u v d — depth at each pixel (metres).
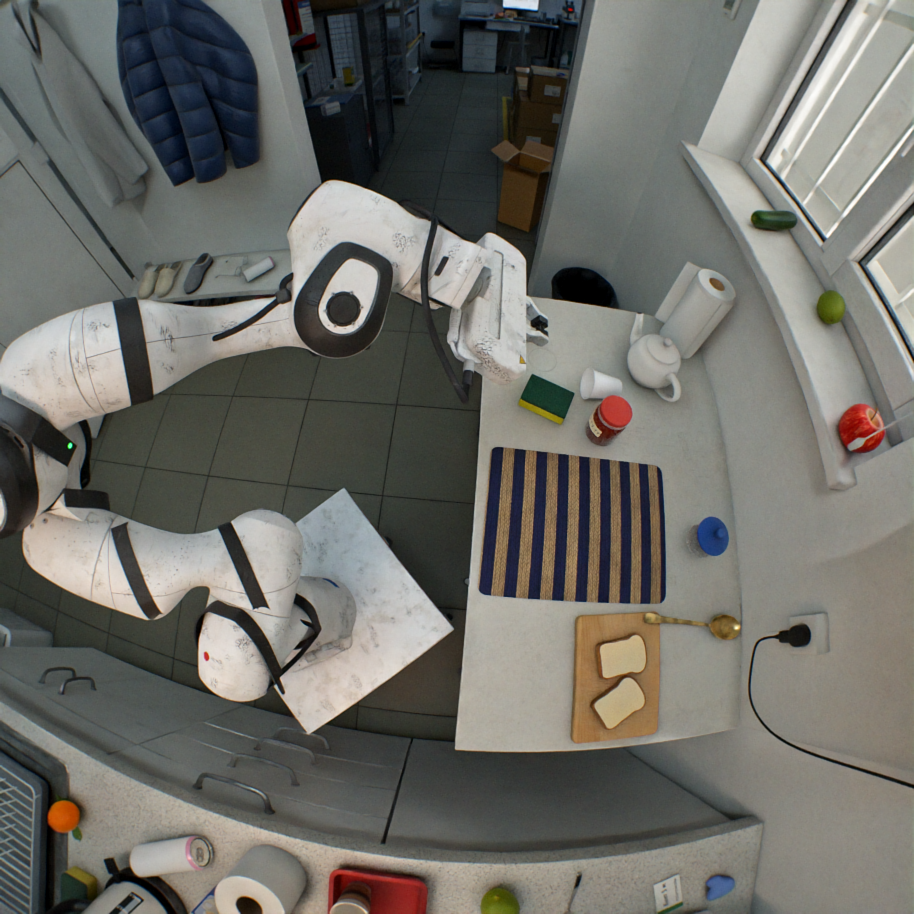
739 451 0.744
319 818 0.526
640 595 0.674
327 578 0.774
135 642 1.252
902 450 0.333
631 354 0.807
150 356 0.293
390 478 1.554
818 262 0.586
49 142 0.876
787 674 0.486
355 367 1.751
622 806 0.610
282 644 0.440
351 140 1.865
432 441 1.615
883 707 0.285
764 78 0.553
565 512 0.737
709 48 0.614
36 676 0.663
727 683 0.599
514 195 1.955
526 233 2.145
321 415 1.657
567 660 0.635
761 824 0.394
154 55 0.652
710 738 0.637
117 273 1.570
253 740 0.830
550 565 0.699
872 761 0.269
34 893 0.282
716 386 0.844
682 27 0.625
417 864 0.406
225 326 0.394
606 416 0.709
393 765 0.851
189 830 0.398
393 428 1.636
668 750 0.776
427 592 1.390
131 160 1.040
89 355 0.251
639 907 0.356
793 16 0.398
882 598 0.336
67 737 0.446
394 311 1.880
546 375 0.856
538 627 0.659
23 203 0.903
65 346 0.239
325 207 0.310
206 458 1.577
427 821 0.573
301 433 1.625
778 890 0.304
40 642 1.124
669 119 0.911
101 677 0.878
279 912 0.296
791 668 0.481
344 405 1.676
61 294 1.241
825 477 0.485
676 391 0.755
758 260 0.595
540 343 0.479
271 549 0.440
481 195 2.306
